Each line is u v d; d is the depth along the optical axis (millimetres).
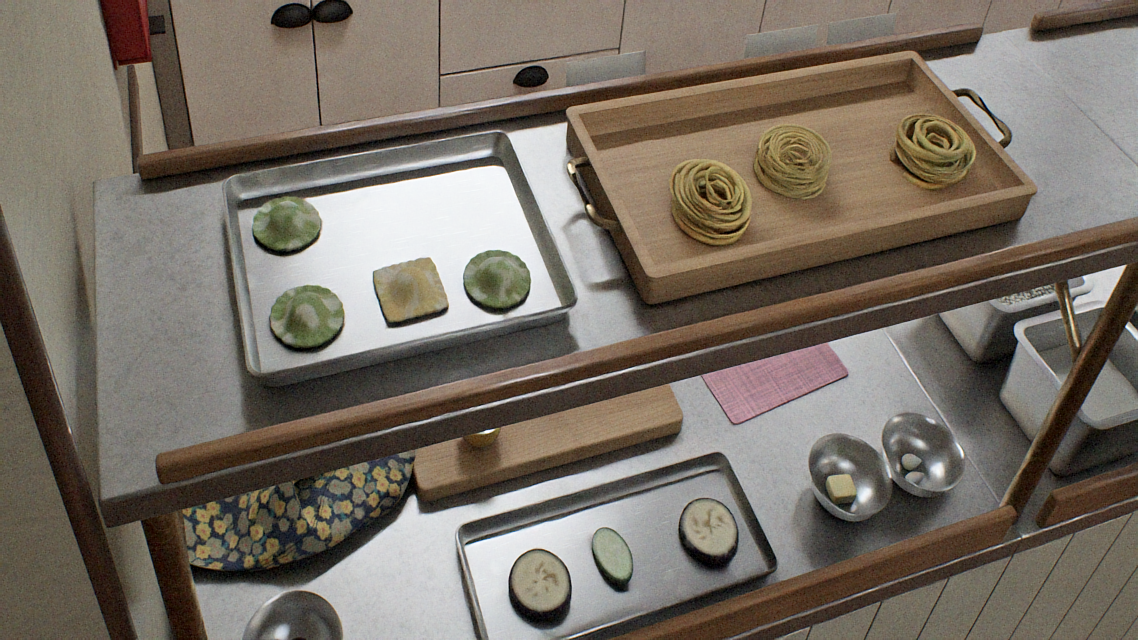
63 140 861
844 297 811
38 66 792
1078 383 1084
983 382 1374
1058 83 1072
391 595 1102
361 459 719
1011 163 920
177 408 709
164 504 677
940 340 1420
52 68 859
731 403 1313
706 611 1061
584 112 921
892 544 1133
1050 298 1338
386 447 720
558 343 777
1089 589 1401
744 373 1348
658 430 1258
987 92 1050
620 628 1098
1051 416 1126
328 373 733
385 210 855
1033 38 1128
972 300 872
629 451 1253
